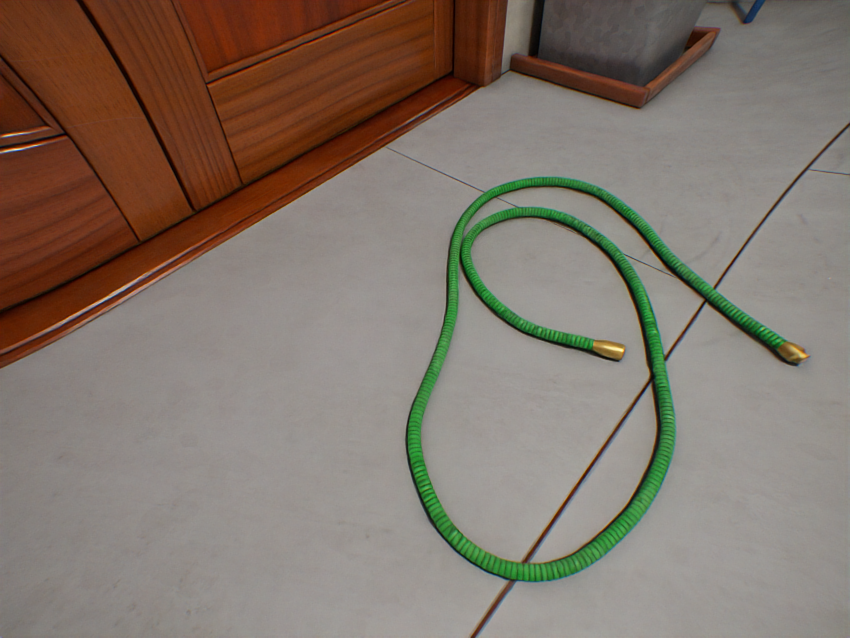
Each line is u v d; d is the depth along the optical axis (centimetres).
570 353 54.7
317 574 41.0
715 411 49.4
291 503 44.9
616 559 40.9
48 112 55.2
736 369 52.5
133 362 56.2
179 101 63.2
